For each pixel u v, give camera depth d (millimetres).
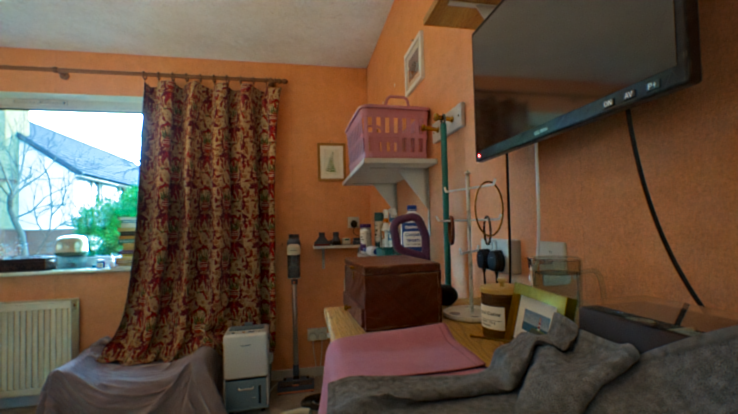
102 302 2627
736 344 303
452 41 1342
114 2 2103
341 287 2961
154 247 2479
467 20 1046
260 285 2744
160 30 2408
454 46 1325
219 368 2414
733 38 474
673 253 556
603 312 445
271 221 2719
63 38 2475
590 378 368
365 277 772
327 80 3000
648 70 466
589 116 563
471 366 552
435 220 1548
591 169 710
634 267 622
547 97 657
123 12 2200
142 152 2605
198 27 2384
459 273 1320
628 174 630
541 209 861
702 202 514
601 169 686
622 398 351
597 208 697
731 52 476
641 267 609
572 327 474
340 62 2944
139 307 2470
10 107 2677
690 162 529
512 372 474
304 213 2925
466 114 1240
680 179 544
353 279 883
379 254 1774
